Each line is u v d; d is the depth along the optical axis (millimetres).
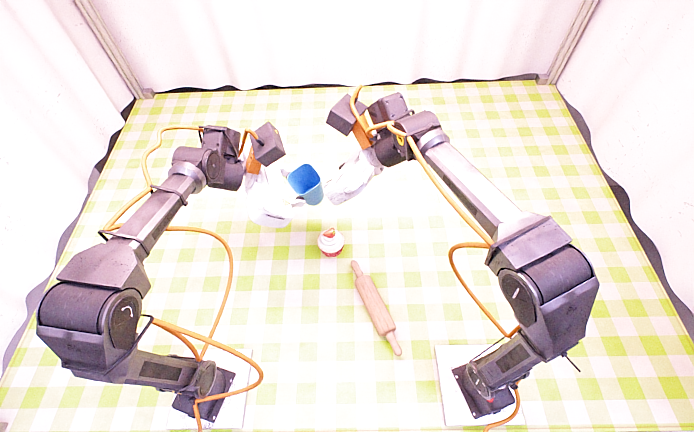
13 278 834
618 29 967
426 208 973
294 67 1230
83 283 395
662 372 728
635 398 704
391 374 744
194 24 1110
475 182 459
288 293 851
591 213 946
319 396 726
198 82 1286
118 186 1057
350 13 1071
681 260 804
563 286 381
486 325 793
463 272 865
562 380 726
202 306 841
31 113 879
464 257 887
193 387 577
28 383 760
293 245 924
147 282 432
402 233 932
